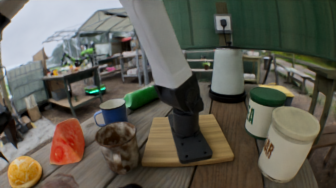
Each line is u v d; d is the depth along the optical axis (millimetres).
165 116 472
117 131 293
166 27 214
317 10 392
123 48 12189
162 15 204
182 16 941
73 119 338
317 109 1283
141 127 413
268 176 166
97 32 5409
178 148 273
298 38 592
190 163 246
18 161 165
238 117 398
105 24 5148
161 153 276
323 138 390
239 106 470
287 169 134
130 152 235
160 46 214
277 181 147
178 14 948
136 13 191
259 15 696
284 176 138
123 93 3338
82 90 4105
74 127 323
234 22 799
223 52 489
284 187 129
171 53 230
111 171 246
